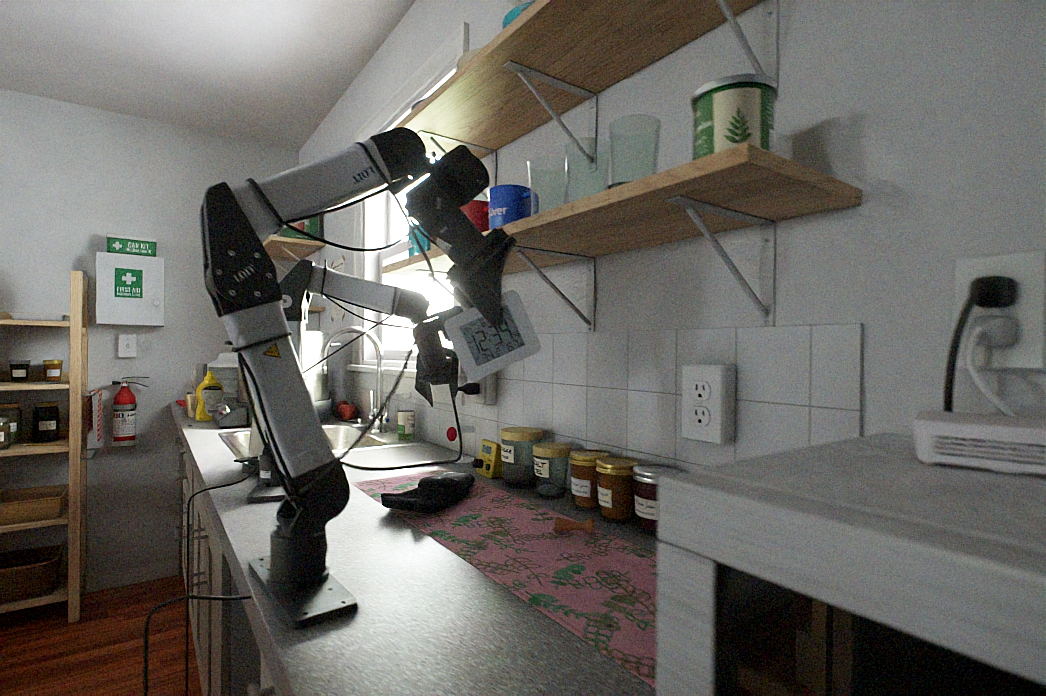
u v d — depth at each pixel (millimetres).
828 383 678
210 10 1814
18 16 1858
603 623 555
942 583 228
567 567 697
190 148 2797
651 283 927
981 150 561
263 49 2048
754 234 770
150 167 2698
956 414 439
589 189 1059
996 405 483
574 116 1098
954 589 225
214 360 2870
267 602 596
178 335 2774
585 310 1067
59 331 2502
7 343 2399
